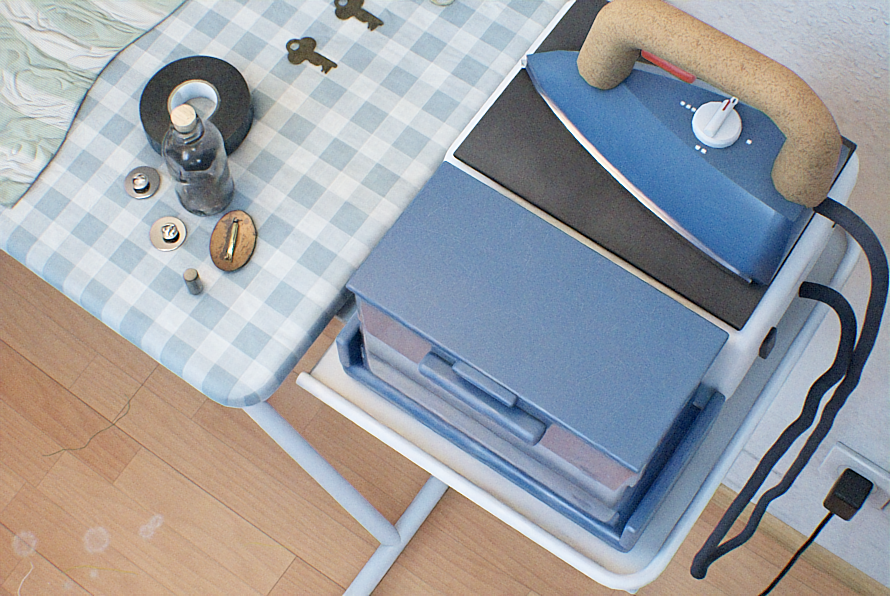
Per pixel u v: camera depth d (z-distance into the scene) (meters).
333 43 1.040
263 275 0.966
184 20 1.050
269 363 0.941
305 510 1.828
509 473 0.924
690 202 0.833
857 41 0.989
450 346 0.820
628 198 0.873
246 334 0.949
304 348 0.957
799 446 1.575
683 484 0.940
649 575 0.905
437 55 1.035
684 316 0.827
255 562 1.801
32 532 1.814
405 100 1.020
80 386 1.896
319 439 1.866
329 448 1.861
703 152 0.824
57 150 1.005
